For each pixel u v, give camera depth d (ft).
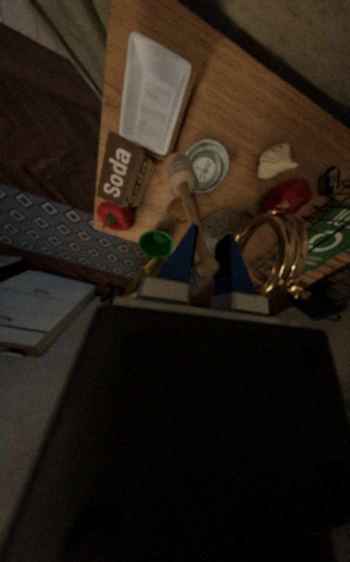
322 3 0.492
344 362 4.059
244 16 0.597
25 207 3.682
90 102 2.385
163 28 0.625
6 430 2.637
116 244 4.352
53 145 2.805
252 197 1.077
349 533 2.959
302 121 0.797
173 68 0.631
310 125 0.806
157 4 0.589
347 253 1.381
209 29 0.622
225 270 0.226
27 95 2.374
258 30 0.621
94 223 1.284
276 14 0.557
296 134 0.834
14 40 2.014
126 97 0.682
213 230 1.155
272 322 0.204
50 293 4.547
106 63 0.695
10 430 2.652
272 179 0.992
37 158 2.963
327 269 1.532
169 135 0.764
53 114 2.511
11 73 2.218
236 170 0.966
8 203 3.629
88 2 0.762
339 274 4.620
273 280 0.522
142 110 0.751
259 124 0.813
